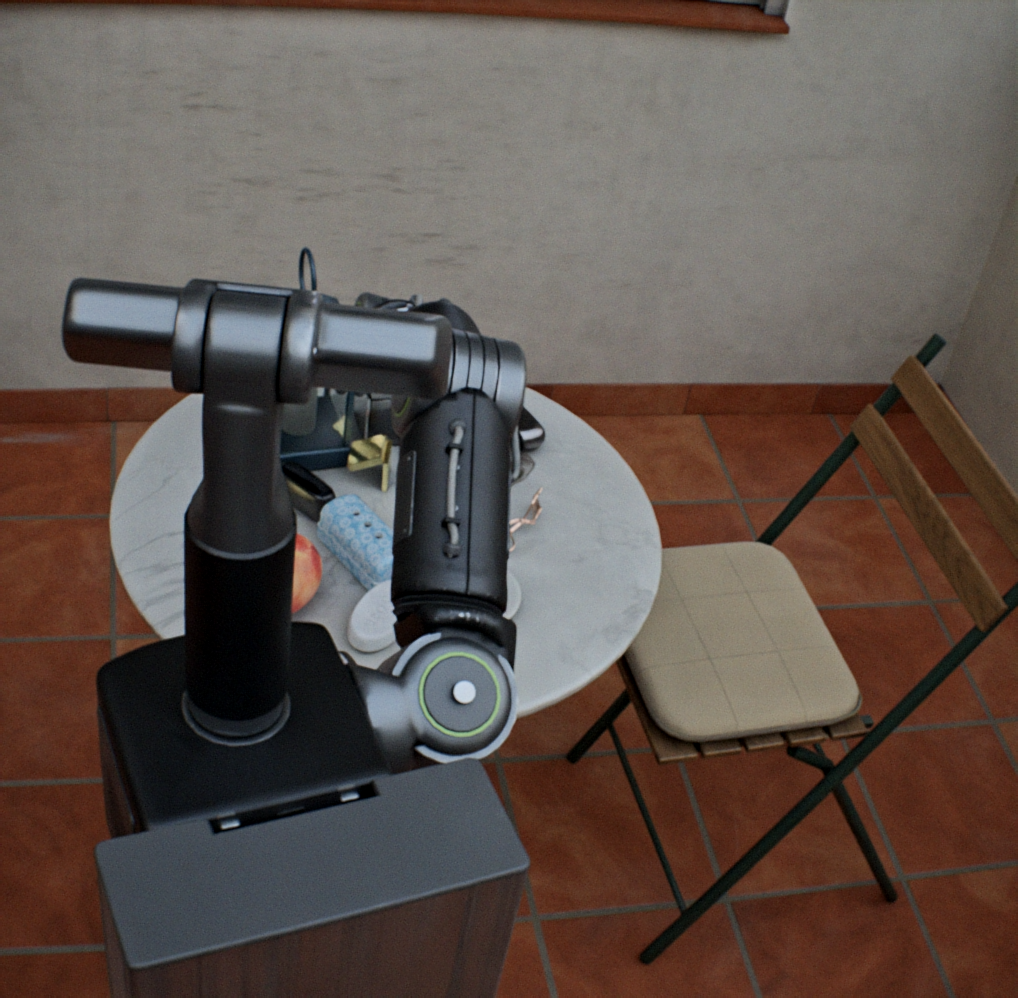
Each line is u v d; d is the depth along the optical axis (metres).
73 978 2.063
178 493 1.786
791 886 2.369
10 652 2.505
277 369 0.765
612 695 2.634
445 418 1.123
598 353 3.135
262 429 0.785
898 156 2.951
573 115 2.757
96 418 2.984
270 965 0.810
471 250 2.909
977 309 3.211
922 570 3.003
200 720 0.938
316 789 0.922
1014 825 2.523
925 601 2.935
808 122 2.861
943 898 2.386
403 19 2.567
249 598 0.859
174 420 1.887
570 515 1.857
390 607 1.657
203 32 2.508
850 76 2.809
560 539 1.821
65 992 2.044
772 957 2.261
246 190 2.727
